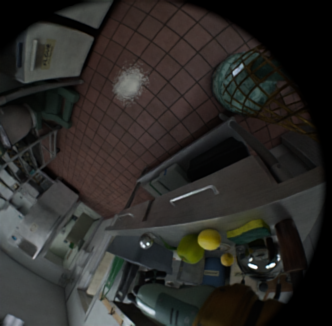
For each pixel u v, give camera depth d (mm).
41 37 184
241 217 187
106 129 1126
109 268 1370
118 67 614
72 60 461
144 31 360
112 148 1304
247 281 241
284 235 113
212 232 238
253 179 194
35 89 442
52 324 734
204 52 360
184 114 746
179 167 837
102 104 913
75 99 863
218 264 403
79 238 3817
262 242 181
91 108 978
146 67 568
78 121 1155
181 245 301
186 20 232
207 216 247
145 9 226
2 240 1595
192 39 322
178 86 605
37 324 580
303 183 78
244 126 580
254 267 170
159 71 566
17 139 636
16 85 566
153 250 508
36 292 1211
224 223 225
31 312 707
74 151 1616
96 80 737
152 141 1048
